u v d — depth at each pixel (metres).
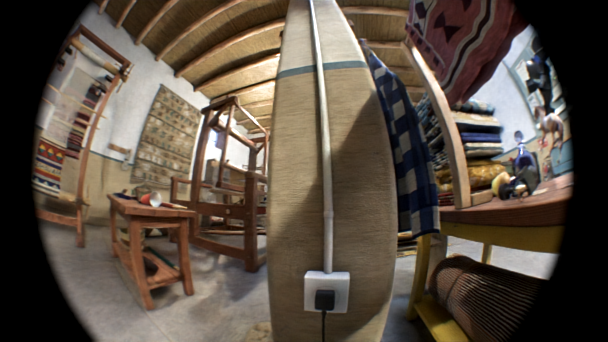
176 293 0.479
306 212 0.305
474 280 0.160
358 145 0.309
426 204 0.262
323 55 0.396
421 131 0.291
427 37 0.207
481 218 0.146
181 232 0.593
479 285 0.131
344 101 0.341
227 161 3.537
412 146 0.315
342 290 0.220
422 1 0.140
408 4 0.912
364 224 0.271
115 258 0.428
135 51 0.980
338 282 0.226
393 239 0.253
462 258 0.282
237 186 1.596
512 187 0.110
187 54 1.715
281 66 0.428
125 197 0.528
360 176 0.294
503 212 0.092
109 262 0.338
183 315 0.339
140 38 0.876
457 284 0.211
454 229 0.263
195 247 1.375
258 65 2.203
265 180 1.370
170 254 0.972
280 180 0.335
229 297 0.613
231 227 2.335
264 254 1.247
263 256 1.200
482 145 0.266
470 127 0.295
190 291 0.523
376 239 0.258
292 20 0.511
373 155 0.297
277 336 0.241
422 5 0.148
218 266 1.020
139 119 1.443
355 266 0.255
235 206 1.177
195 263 0.961
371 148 0.301
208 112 1.555
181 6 0.832
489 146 0.254
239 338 0.319
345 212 0.286
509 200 0.112
